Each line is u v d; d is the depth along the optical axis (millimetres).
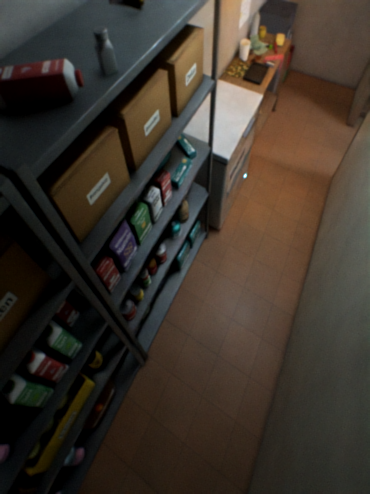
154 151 1192
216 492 1722
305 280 2392
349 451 800
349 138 3316
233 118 2158
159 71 1083
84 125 715
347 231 1658
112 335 1608
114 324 1322
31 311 847
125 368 1990
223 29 2354
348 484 748
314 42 3687
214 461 1799
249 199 2874
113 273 1248
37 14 912
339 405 961
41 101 710
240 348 2144
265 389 2001
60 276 905
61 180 804
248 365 2083
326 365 1212
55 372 1061
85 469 1707
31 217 656
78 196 866
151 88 1030
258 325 2230
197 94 1393
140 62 837
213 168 2088
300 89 3826
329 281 1647
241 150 2272
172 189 1619
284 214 2773
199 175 2235
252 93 2318
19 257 737
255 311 2287
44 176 813
